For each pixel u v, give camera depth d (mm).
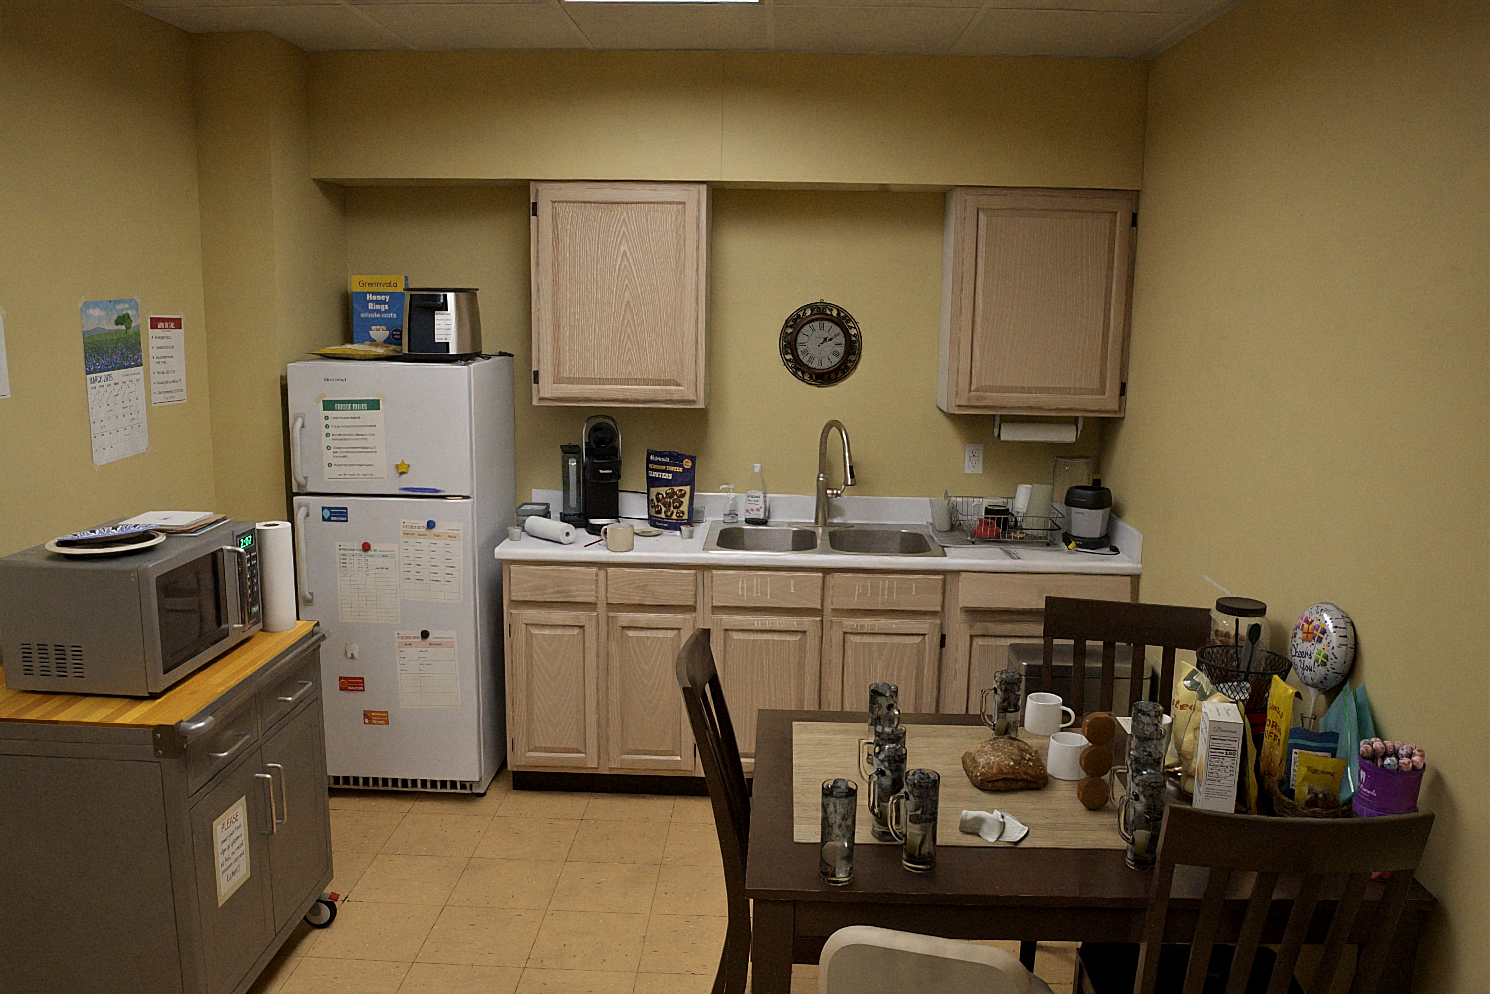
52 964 2535
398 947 3212
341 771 4096
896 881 2101
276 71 3786
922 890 2070
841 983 1778
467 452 3881
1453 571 2078
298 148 3985
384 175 4087
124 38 3317
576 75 4007
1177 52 3653
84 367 3188
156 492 3590
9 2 2796
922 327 4453
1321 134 2638
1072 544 4147
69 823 2472
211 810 2594
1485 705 1966
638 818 4050
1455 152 2086
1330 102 2592
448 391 3847
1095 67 3949
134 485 3462
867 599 4000
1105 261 4072
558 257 4131
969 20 3459
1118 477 4255
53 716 2445
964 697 4049
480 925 3339
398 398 3856
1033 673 3709
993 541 4248
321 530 3944
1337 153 2559
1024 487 4376
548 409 4553
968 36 3672
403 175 4085
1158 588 3769
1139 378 4022
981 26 3528
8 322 2853
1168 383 3712
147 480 3535
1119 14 3321
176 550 2638
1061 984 3092
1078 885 2092
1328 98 2602
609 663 4066
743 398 4522
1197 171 3466
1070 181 4019
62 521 3103
